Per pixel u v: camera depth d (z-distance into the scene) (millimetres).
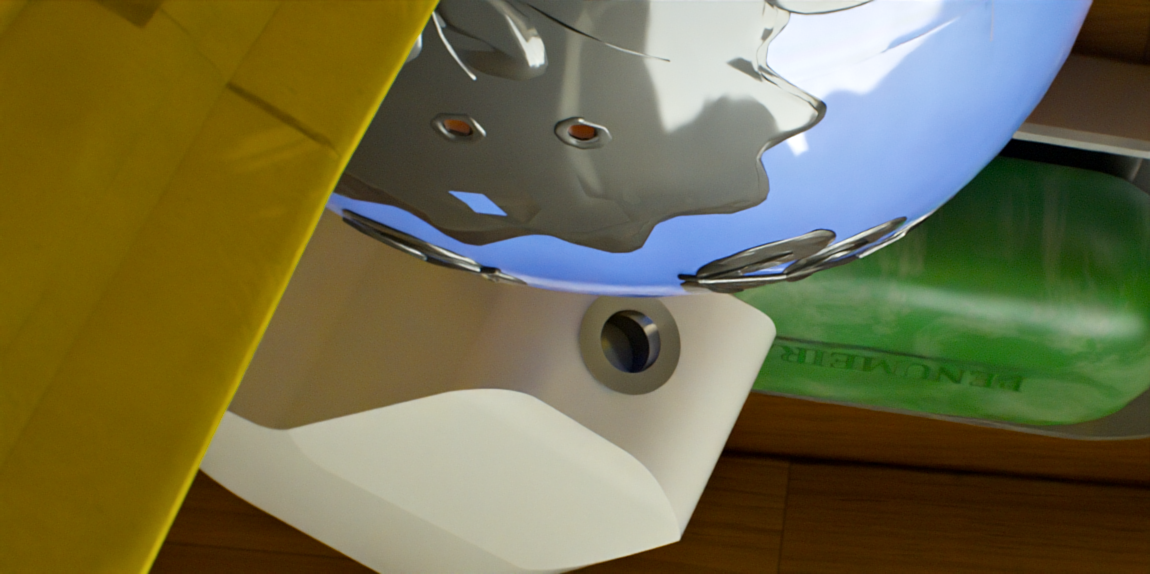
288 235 64
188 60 66
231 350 60
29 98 60
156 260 61
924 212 215
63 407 56
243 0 69
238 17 69
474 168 189
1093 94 340
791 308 350
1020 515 469
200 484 476
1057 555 465
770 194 194
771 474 475
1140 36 350
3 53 61
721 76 177
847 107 185
